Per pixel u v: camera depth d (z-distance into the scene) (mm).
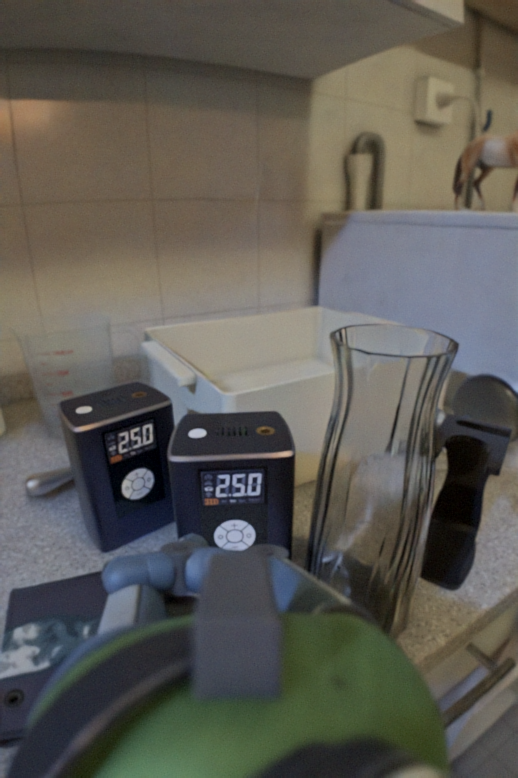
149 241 672
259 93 670
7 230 565
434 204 958
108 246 644
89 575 304
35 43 476
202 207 695
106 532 334
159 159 634
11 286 594
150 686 60
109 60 546
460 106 895
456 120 903
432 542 344
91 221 618
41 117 533
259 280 798
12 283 593
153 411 328
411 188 906
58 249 609
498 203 1077
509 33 892
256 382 627
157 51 555
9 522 376
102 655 80
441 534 352
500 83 934
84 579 301
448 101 793
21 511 392
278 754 53
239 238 748
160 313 724
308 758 51
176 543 163
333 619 94
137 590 137
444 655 271
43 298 622
